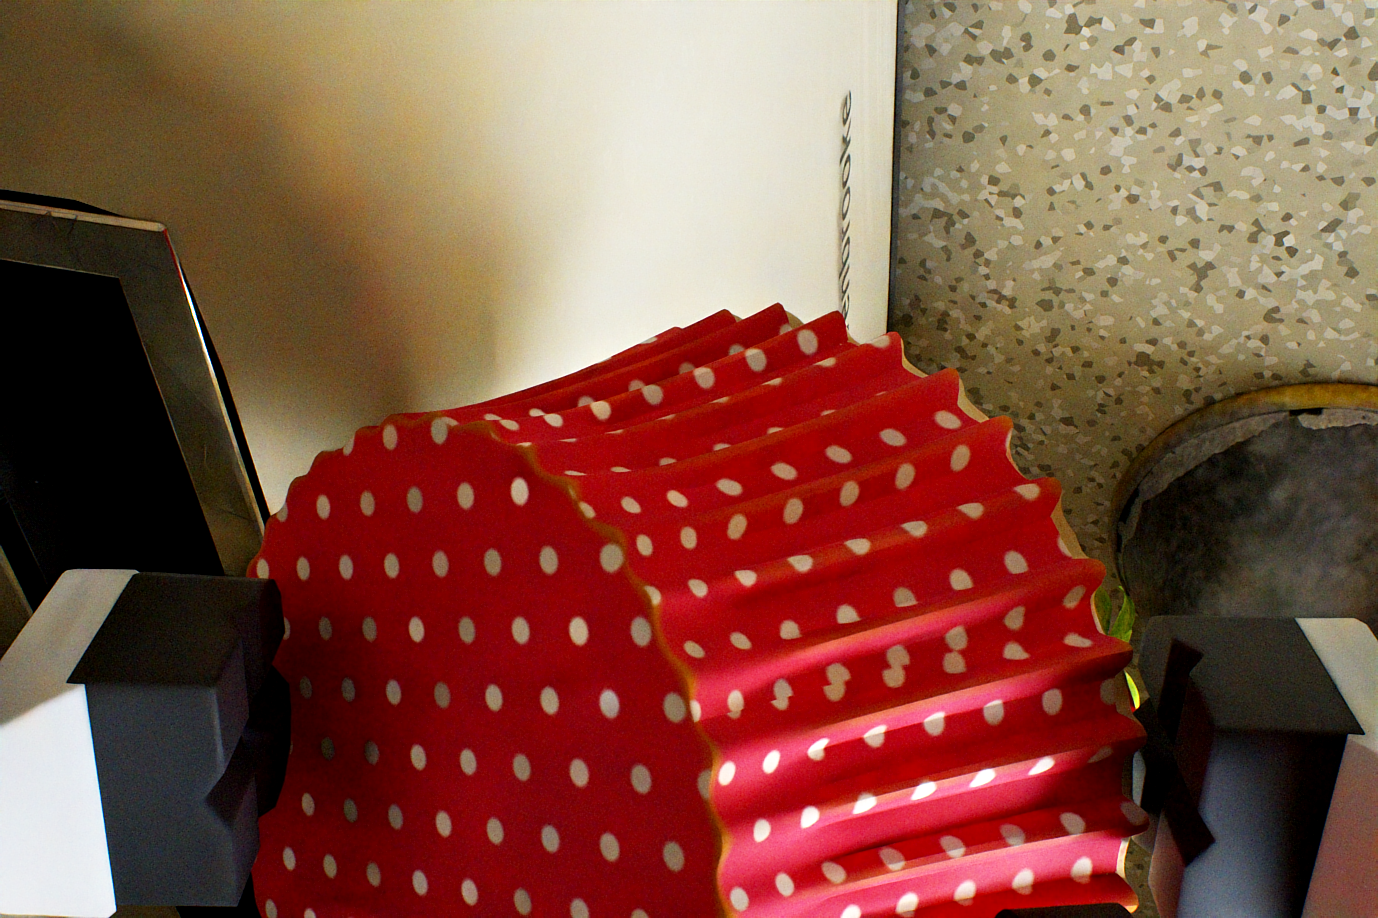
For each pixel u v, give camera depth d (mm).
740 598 106
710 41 213
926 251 368
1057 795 117
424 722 117
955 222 361
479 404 123
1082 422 387
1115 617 426
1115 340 368
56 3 146
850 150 296
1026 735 115
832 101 276
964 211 358
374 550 120
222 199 155
